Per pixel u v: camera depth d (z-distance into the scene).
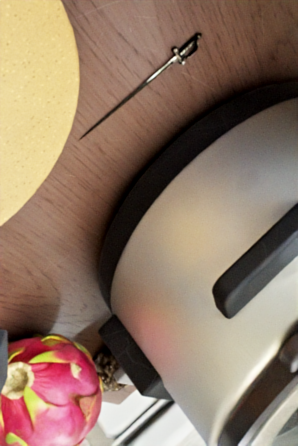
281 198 0.319
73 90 0.291
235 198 0.329
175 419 0.813
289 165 0.330
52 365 0.390
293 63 0.403
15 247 0.362
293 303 0.295
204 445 0.912
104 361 0.517
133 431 0.842
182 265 0.337
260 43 0.368
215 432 0.343
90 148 0.341
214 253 0.325
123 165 0.370
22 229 0.354
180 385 0.355
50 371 0.386
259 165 0.334
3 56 0.255
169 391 0.386
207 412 0.337
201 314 0.327
